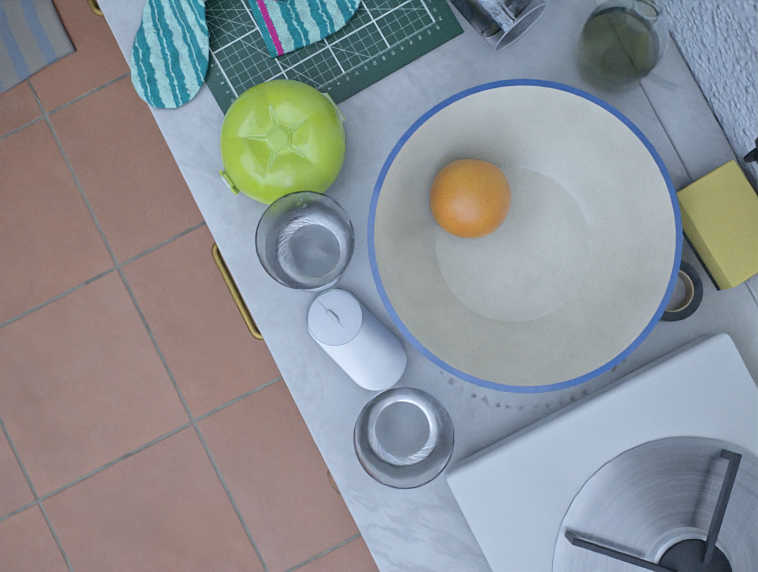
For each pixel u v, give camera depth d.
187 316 1.708
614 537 0.777
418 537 0.833
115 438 1.693
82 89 1.738
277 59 0.860
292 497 1.685
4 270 1.715
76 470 1.689
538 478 0.781
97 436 1.693
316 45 0.861
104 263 1.715
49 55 1.732
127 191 1.724
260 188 0.784
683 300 0.847
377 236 0.772
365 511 0.835
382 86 0.862
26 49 1.733
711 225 0.812
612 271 0.819
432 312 0.810
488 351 0.805
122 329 1.707
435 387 0.842
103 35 1.745
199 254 1.716
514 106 0.798
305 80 0.859
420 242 0.826
